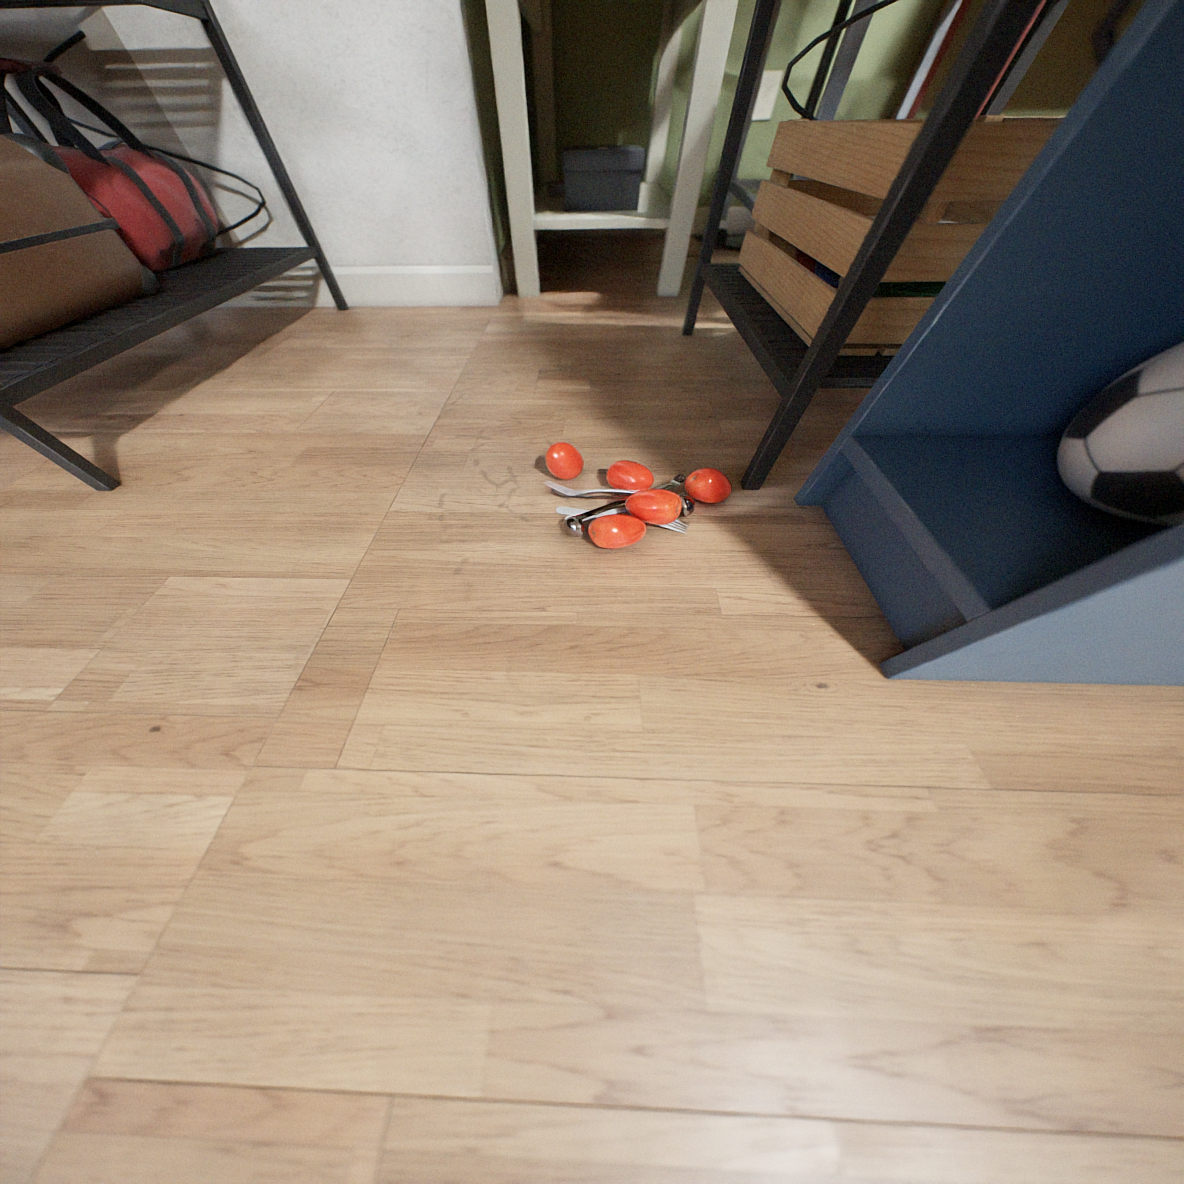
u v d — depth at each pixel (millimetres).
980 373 360
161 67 764
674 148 1512
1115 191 253
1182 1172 192
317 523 512
